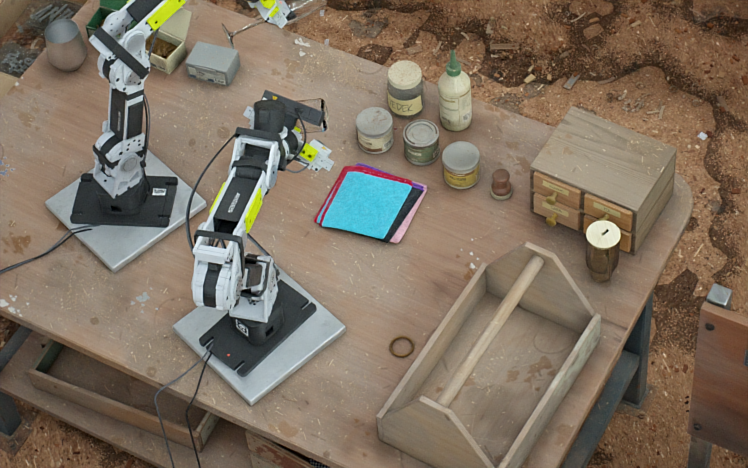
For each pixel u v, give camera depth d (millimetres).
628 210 3600
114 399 4123
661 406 4300
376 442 3423
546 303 3545
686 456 4208
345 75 4075
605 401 4078
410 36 5199
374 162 3897
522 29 5182
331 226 3768
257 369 3530
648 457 4202
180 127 3997
